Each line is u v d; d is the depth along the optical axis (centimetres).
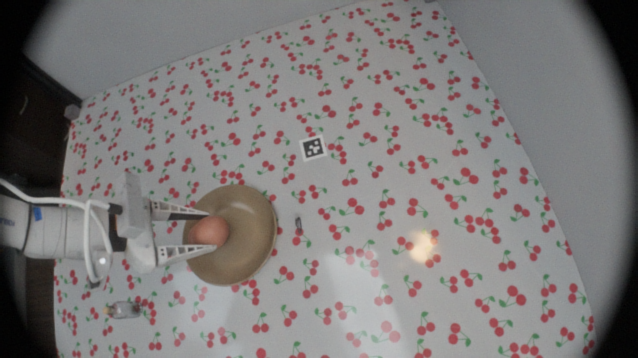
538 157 57.7
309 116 74.3
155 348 60.3
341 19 84.5
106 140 84.2
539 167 58.2
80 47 75.3
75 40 72.6
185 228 64.9
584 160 44.9
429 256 58.0
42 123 140.3
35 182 160.6
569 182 50.0
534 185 59.0
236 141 75.4
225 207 68.1
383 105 71.8
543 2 43.0
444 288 55.4
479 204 59.8
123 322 63.6
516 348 49.3
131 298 65.3
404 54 76.2
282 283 61.0
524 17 49.3
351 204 64.5
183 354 59.0
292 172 69.6
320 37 83.2
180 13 76.0
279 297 60.1
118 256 69.8
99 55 80.0
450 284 55.5
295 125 74.1
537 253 54.3
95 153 83.3
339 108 73.6
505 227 57.2
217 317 60.7
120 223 33.6
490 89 68.5
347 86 75.6
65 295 68.6
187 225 65.3
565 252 53.3
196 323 61.0
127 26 74.6
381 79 74.6
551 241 54.5
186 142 78.1
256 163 72.1
